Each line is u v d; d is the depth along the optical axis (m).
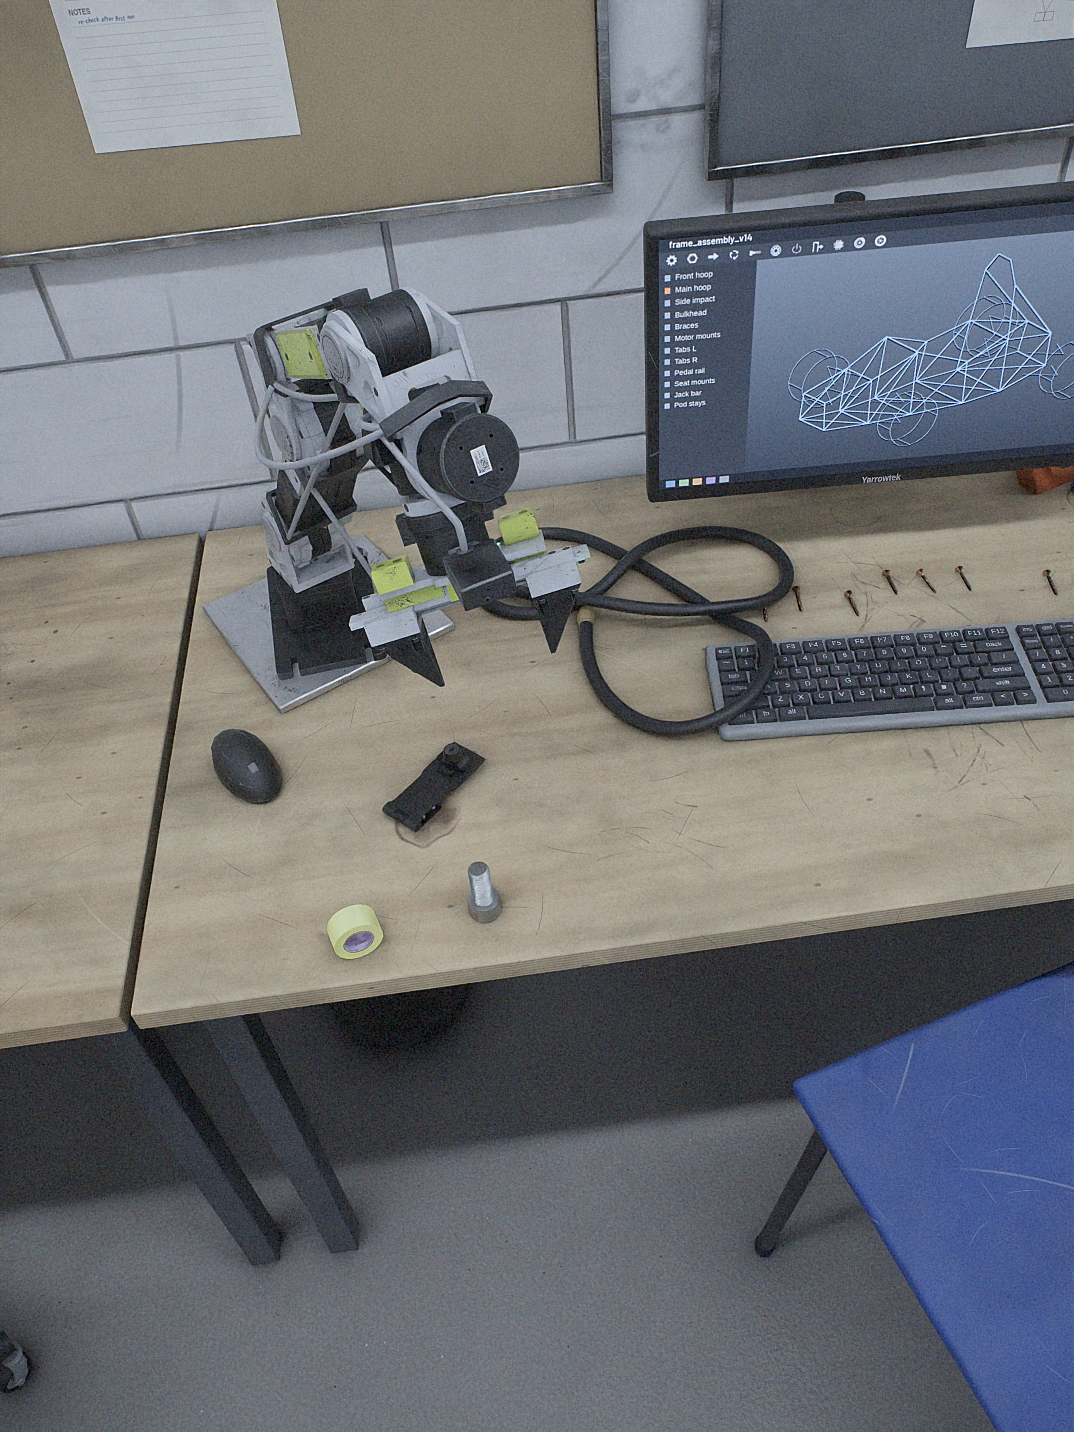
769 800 1.155
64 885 1.148
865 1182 1.157
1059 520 1.437
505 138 1.246
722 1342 1.480
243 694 1.327
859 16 1.201
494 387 1.468
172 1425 1.461
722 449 1.291
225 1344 1.524
